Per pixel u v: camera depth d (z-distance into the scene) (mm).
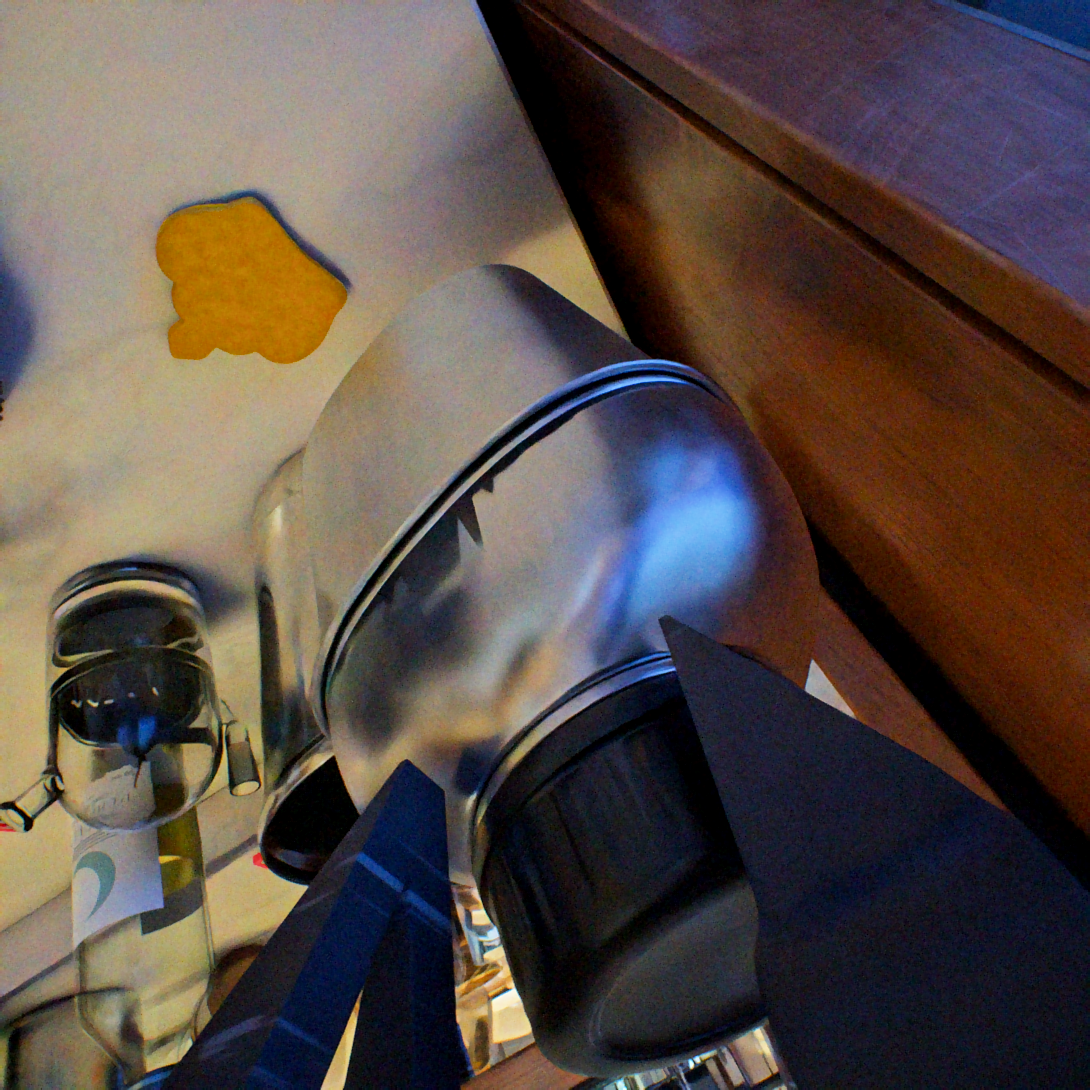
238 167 323
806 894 56
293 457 440
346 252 369
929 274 175
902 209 170
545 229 404
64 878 687
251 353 388
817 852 60
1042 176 156
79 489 405
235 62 296
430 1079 99
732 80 213
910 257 178
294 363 402
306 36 299
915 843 53
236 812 663
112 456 398
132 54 282
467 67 331
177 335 355
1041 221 152
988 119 169
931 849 50
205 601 503
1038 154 159
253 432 423
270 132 318
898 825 57
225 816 665
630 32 249
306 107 317
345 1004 94
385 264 382
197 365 381
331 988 93
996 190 159
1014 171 160
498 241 398
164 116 299
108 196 312
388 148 342
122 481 412
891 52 192
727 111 219
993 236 155
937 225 163
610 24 260
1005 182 159
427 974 107
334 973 95
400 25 309
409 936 108
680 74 233
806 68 202
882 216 179
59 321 339
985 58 178
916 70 185
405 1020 102
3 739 522
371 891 106
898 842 55
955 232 159
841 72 196
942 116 175
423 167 354
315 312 374
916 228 169
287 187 337
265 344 376
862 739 67
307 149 329
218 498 446
